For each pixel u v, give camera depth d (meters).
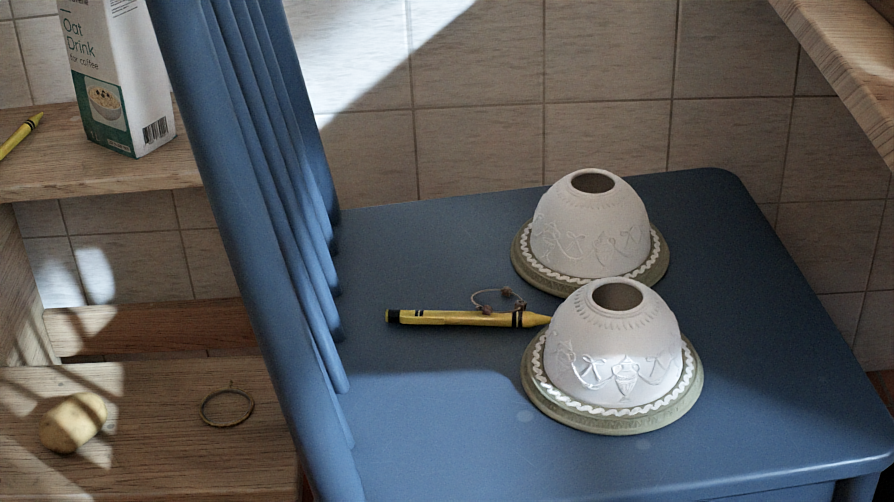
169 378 1.148
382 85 1.197
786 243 1.334
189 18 0.500
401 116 1.220
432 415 0.794
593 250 0.893
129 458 1.047
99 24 0.966
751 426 0.766
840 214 1.310
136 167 1.033
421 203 1.038
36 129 1.116
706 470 0.733
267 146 0.757
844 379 0.801
